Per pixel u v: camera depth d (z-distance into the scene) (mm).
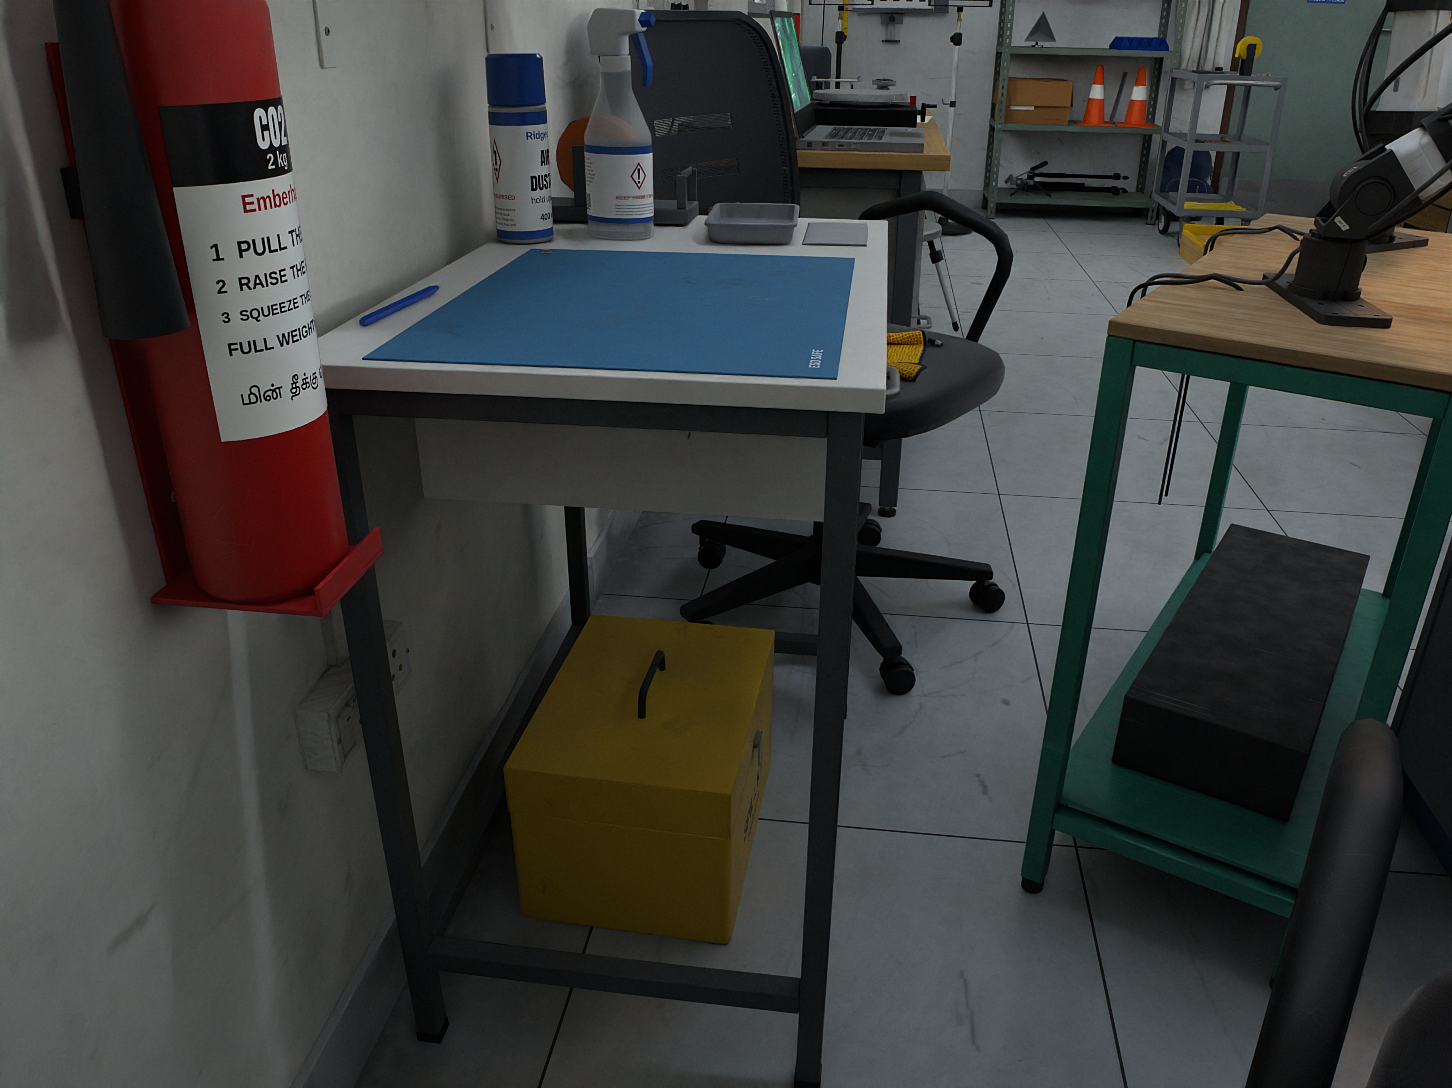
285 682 950
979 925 1313
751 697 1355
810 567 1947
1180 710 1285
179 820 804
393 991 1194
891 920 1321
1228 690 1323
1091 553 1152
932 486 2549
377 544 811
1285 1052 406
